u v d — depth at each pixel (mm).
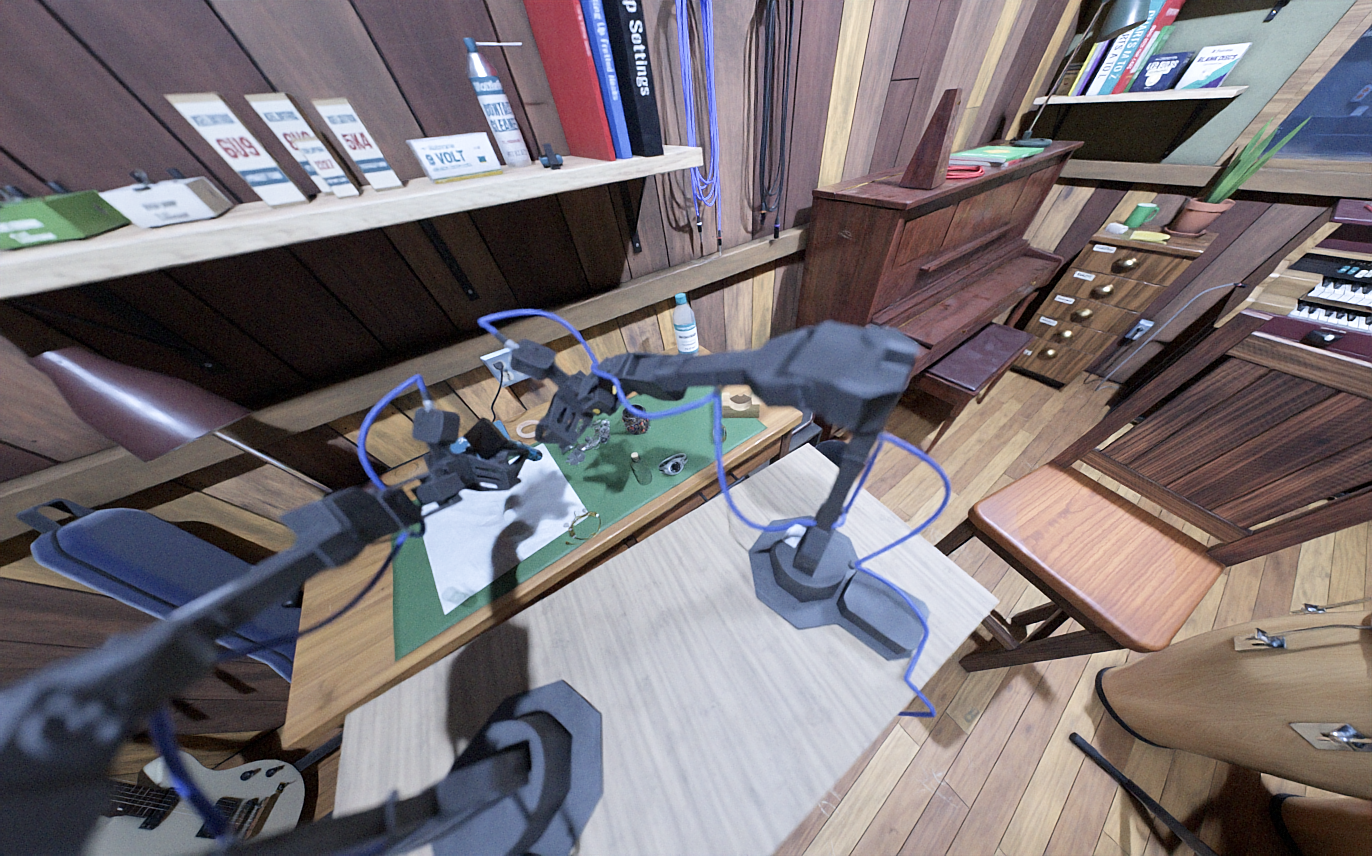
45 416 534
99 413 416
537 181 557
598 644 514
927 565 566
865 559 481
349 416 774
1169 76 1437
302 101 509
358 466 845
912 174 1039
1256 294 1300
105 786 128
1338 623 662
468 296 773
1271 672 704
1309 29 1253
